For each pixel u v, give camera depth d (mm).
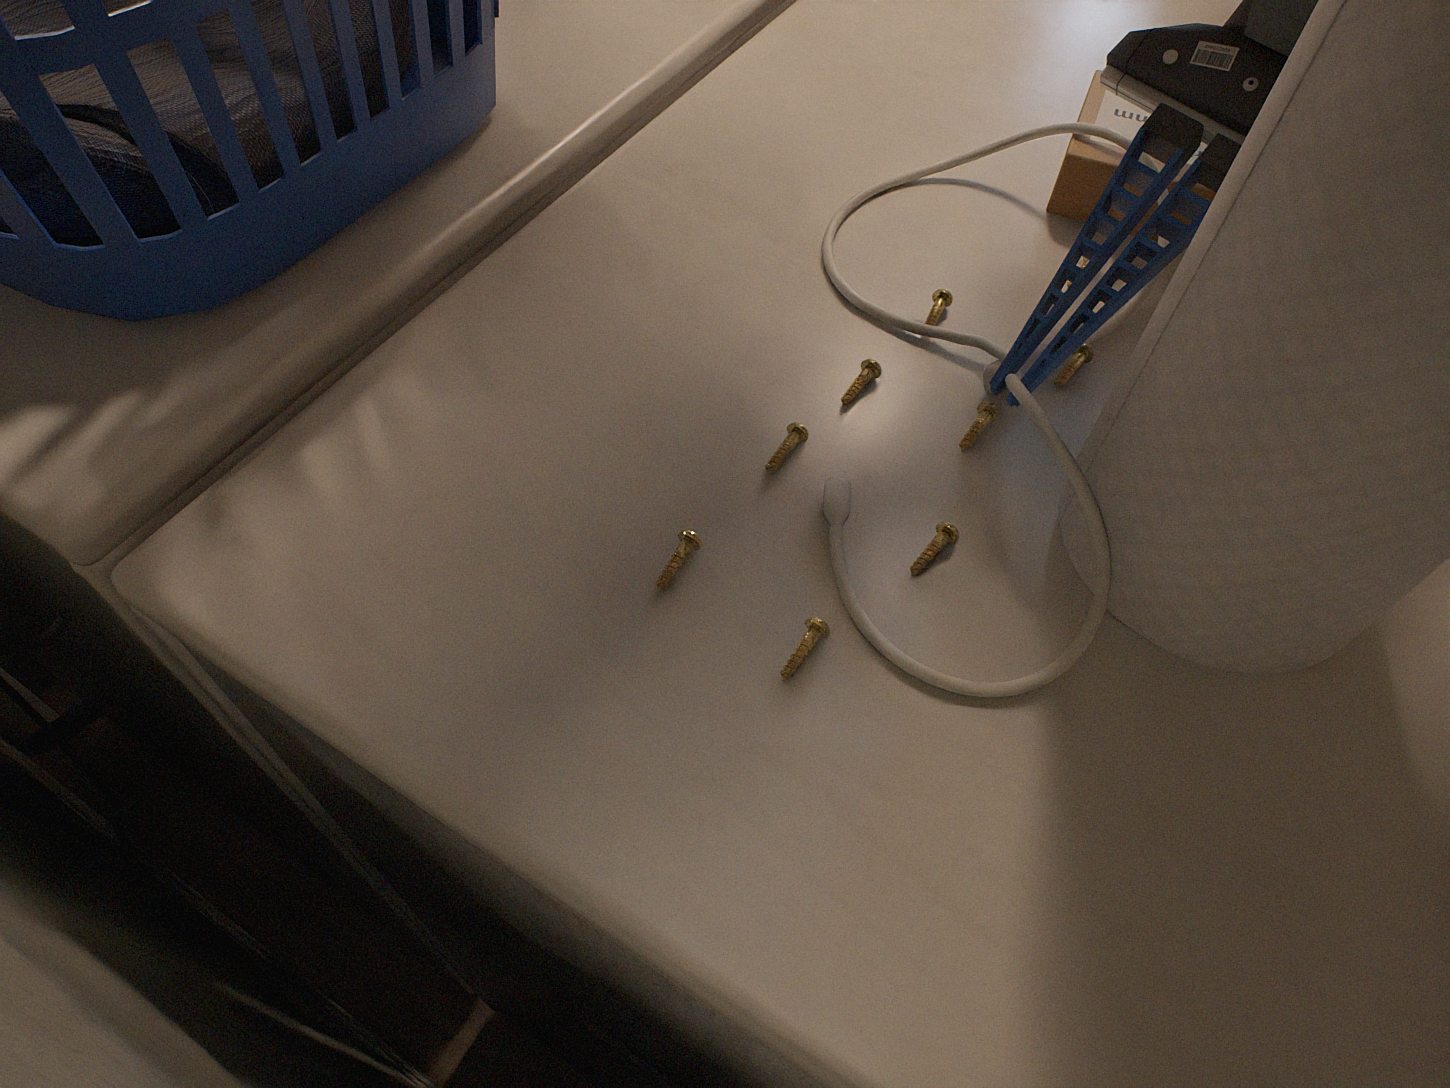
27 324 448
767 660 359
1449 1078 286
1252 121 377
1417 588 386
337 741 342
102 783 943
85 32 330
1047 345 444
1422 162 217
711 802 327
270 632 359
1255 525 304
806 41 613
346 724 340
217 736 624
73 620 604
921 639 366
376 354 444
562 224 501
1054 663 352
